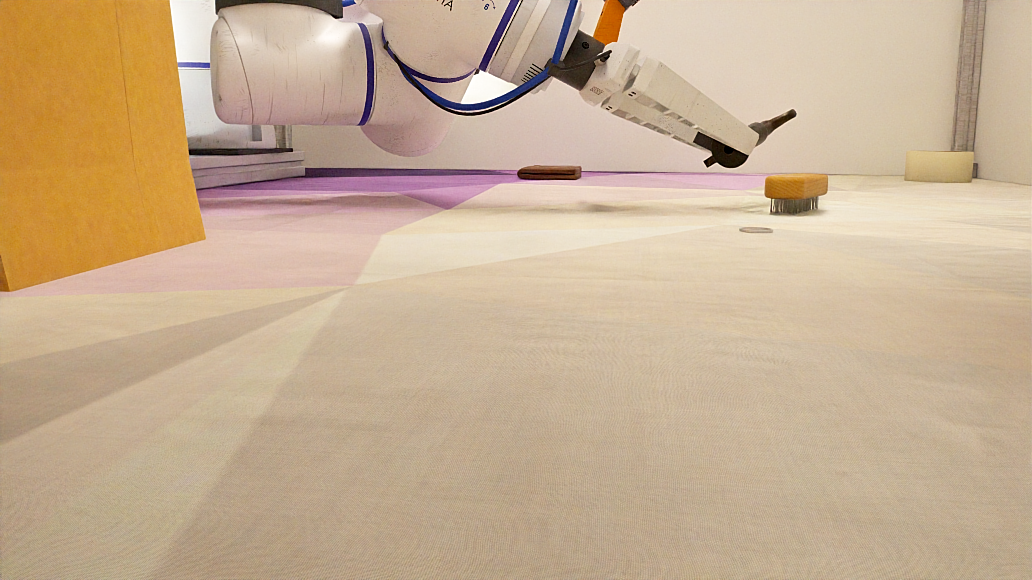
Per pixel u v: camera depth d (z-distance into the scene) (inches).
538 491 6.96
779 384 9.98
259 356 11.07
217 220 27.94
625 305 14.52
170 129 21.79
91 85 18.42
